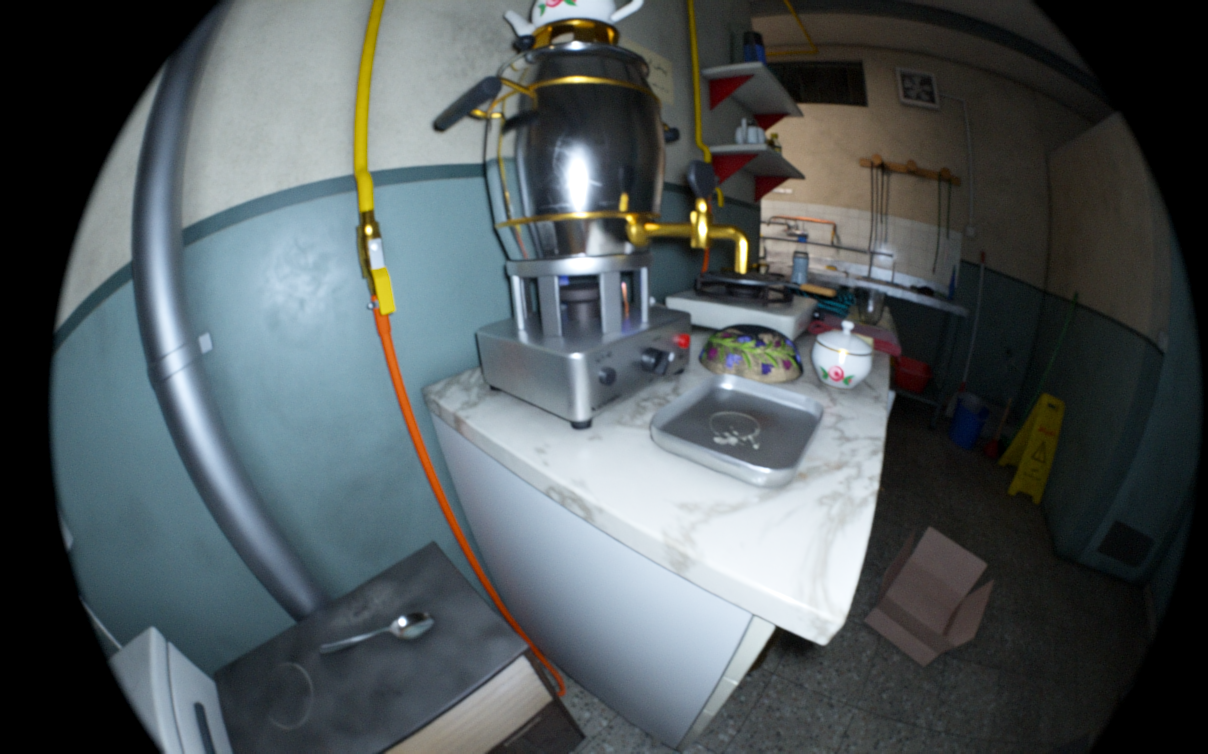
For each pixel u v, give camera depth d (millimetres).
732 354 488
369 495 463
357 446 433
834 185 2196
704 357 538
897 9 656
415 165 370
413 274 435
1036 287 1324
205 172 126
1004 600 735
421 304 461
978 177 1342
